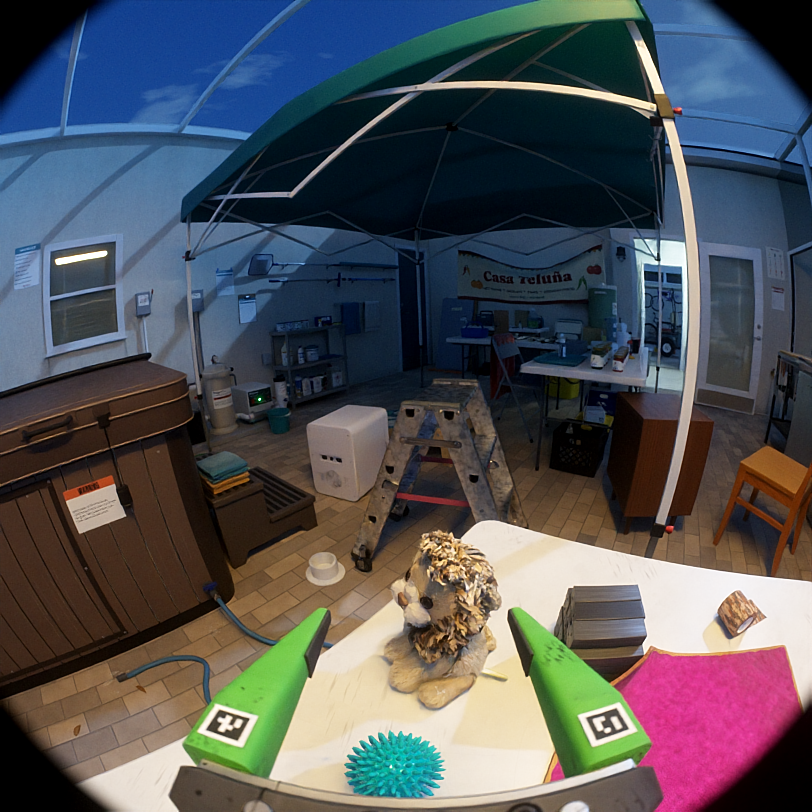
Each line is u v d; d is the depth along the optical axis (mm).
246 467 1521
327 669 313
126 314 2648
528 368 2041
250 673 76
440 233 4240
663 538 1419
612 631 238
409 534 1760
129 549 890
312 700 268
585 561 459
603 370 1863
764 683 136
